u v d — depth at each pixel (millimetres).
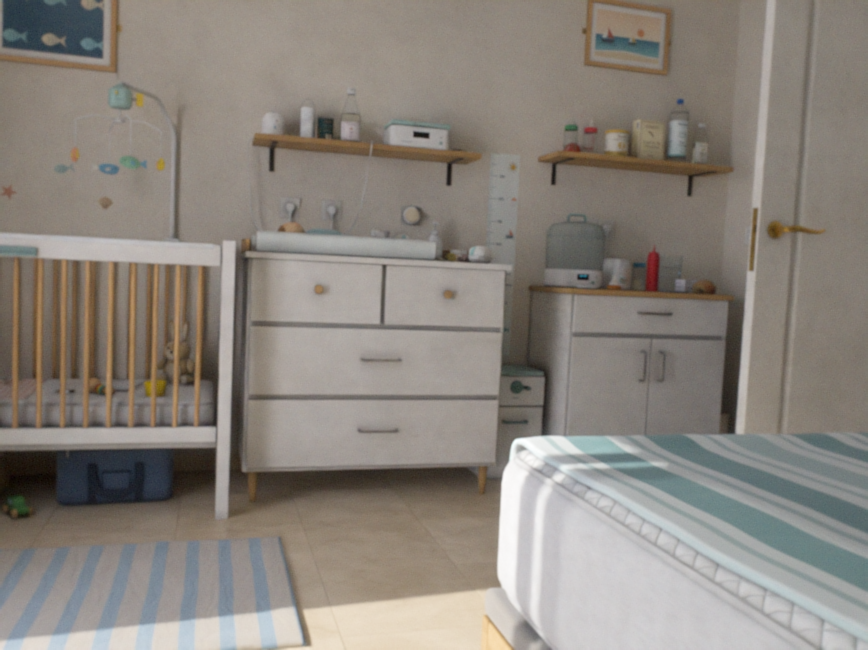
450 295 2854
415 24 3293
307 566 2214
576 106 3520
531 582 1069
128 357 3054
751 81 3620
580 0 3486
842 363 2295
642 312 3166
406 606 1978
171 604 1913
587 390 3158
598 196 3584
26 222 2948
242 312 3131
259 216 3179
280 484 3041
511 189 3465
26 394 2559
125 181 3031
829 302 2266
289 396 2772
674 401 3273
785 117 2175
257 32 3122
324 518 2649
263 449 2742
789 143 2185
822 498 967
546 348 3343
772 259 2199
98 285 3034
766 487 1008
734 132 3729
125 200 3037
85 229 3006
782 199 2193
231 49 3100
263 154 3165
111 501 2687
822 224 2238
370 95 3264
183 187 3091
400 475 3261
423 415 2893
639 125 3484
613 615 853
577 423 3157
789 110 2176
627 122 3595
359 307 2796
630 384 3210
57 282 2972
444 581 2151
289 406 2755
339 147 3086
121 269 3052
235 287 3175
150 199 3061
